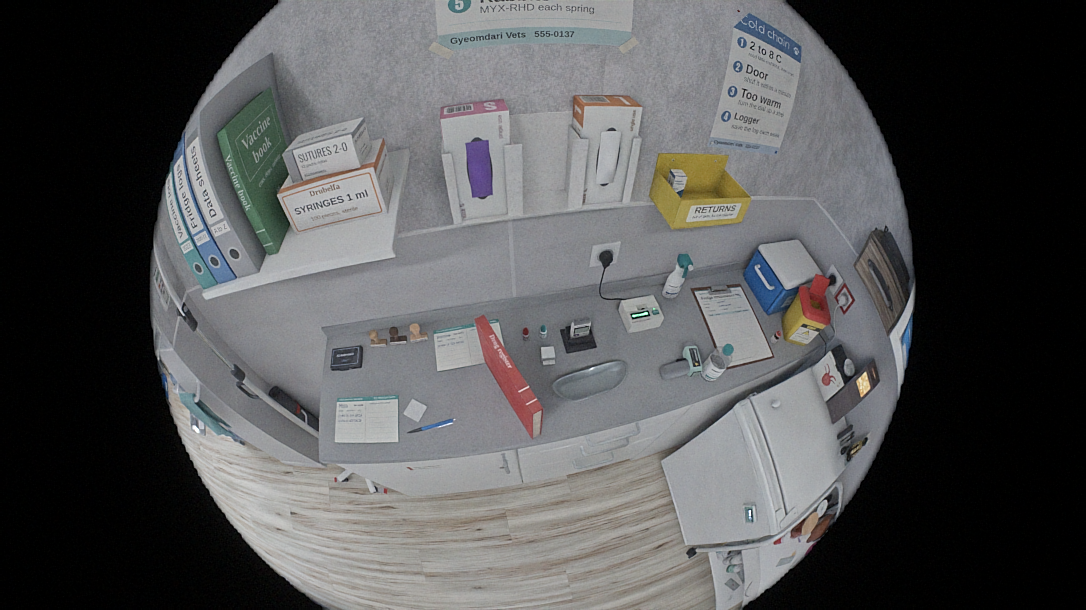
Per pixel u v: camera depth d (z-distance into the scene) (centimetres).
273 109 39.4
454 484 119.0
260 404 107.1
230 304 79.4
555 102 62.1
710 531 100.4
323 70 44.8
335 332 98.7
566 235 90.1
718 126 70.8
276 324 91.7
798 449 76.8
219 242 35.1
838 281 89.1
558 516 140.1
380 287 90.4
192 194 26.8
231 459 133.7
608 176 68.7
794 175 86.7
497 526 136.6
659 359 95.5
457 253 87.3
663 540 127.2
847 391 73.3
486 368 94.5
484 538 132.2
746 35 49.8
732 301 108.0
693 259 109.1
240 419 92.2
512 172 64.5
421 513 138.6
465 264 90.8
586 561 123.7
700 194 86.3
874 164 55.2
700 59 56.4
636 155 66.1
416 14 42.4
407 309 99.7
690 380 90.7
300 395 129.7
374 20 40.7
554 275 101.3
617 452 125.3
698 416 112.8
